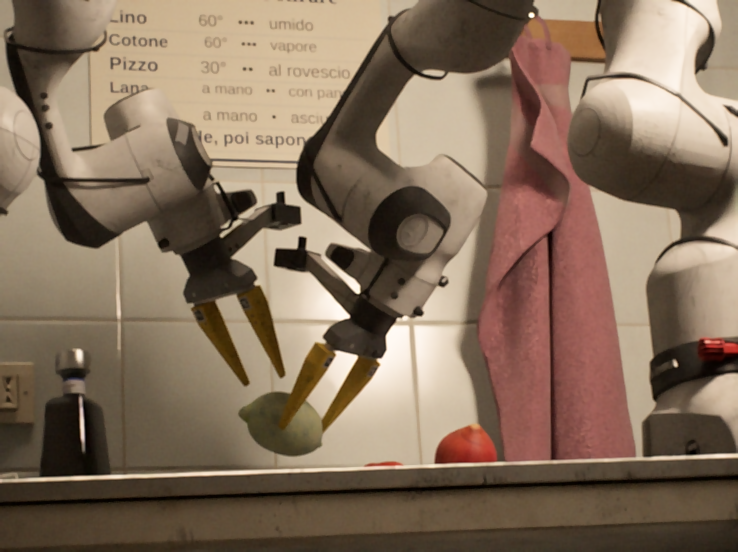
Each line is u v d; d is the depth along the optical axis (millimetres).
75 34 2019
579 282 2608
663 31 1797
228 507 1427
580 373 2569
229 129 2705
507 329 2639
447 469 1455
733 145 1768
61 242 2603
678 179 1749
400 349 2670
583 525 1457
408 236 2153
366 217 2140
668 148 1731
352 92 2189
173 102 2698
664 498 1471
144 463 2536
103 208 2123
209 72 2725
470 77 2827
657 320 1743
